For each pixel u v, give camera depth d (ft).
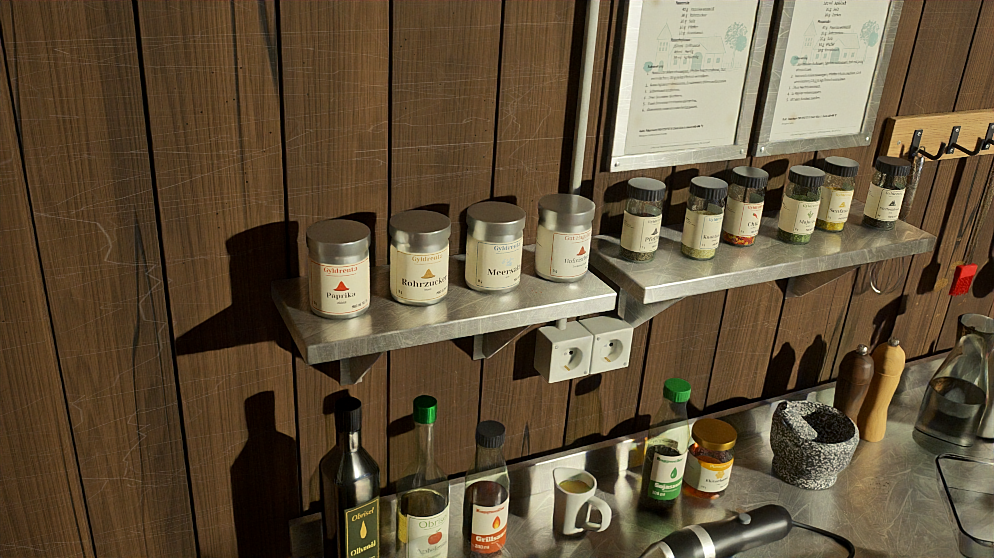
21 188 2.882
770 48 4.146
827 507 4.582
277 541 4.105
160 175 3.179
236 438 3.777
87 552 3.545
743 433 5.102
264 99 3.228
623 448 4.703
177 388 3.609
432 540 3.817
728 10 3.935
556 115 3.804
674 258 3.964
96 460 3.540
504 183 3.834
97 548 3.710
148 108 3.067
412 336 3.268
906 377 5.604
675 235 4.211
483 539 3.991
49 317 3.245
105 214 3.156
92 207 3.126
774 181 4.531
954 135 4.893
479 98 3.608
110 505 3.652
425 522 3.761
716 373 4.958
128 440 3.565
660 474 4.372
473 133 3.663
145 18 2.941
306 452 3.966
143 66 3.005
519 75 3.647
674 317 4.622
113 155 3.084
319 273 3.199
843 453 4.551
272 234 3.462
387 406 4.095
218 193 3.300
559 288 3.621
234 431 3.758
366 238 3.199
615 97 3.868
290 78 3.238
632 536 4.309
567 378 4.243
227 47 3.095
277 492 3.988
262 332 3.621
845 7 4.224
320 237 3.170
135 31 2.985
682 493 4.627
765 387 5.203
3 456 3.220
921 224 5.220
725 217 4.129
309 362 3.124
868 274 5.182
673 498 4.450
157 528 3.798
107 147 3.064
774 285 4.863
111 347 3.372
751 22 4.018
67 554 3.505
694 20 3.878
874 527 4.456
